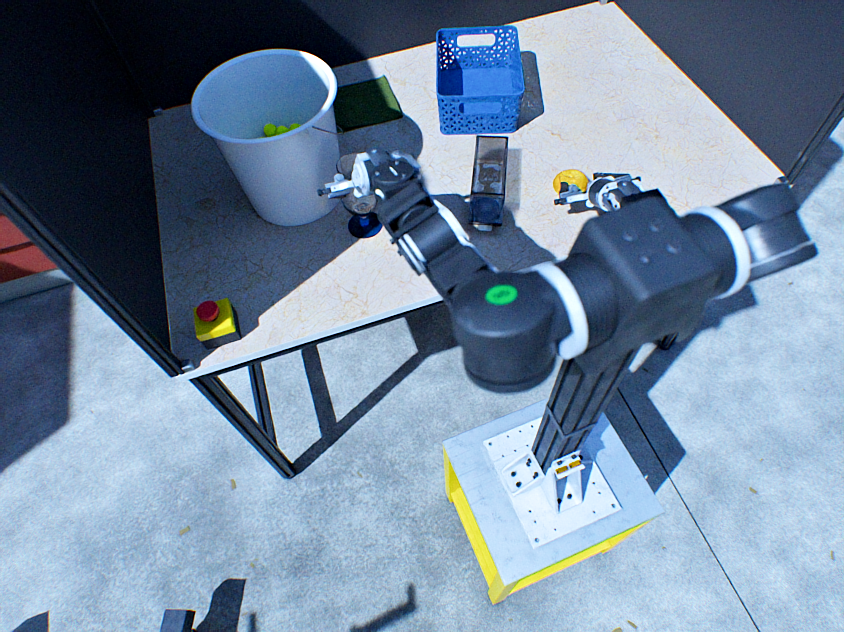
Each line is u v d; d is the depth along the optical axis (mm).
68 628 1503
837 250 2024
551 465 1041
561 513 1131
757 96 1222
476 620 1460
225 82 1116
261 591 1525
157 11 1262
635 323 547
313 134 1034
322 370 1877
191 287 1141
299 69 1135
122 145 1158
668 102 1364
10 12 824
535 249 1145
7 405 1872
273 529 1611
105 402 1858
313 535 1596
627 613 1450
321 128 1045
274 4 1332
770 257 589
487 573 1394
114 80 1247
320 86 1133
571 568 1514
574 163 1270
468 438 1236
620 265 531
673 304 545
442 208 749
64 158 852
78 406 1855
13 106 743
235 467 1715
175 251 1195
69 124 913
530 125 1346
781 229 573
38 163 763
